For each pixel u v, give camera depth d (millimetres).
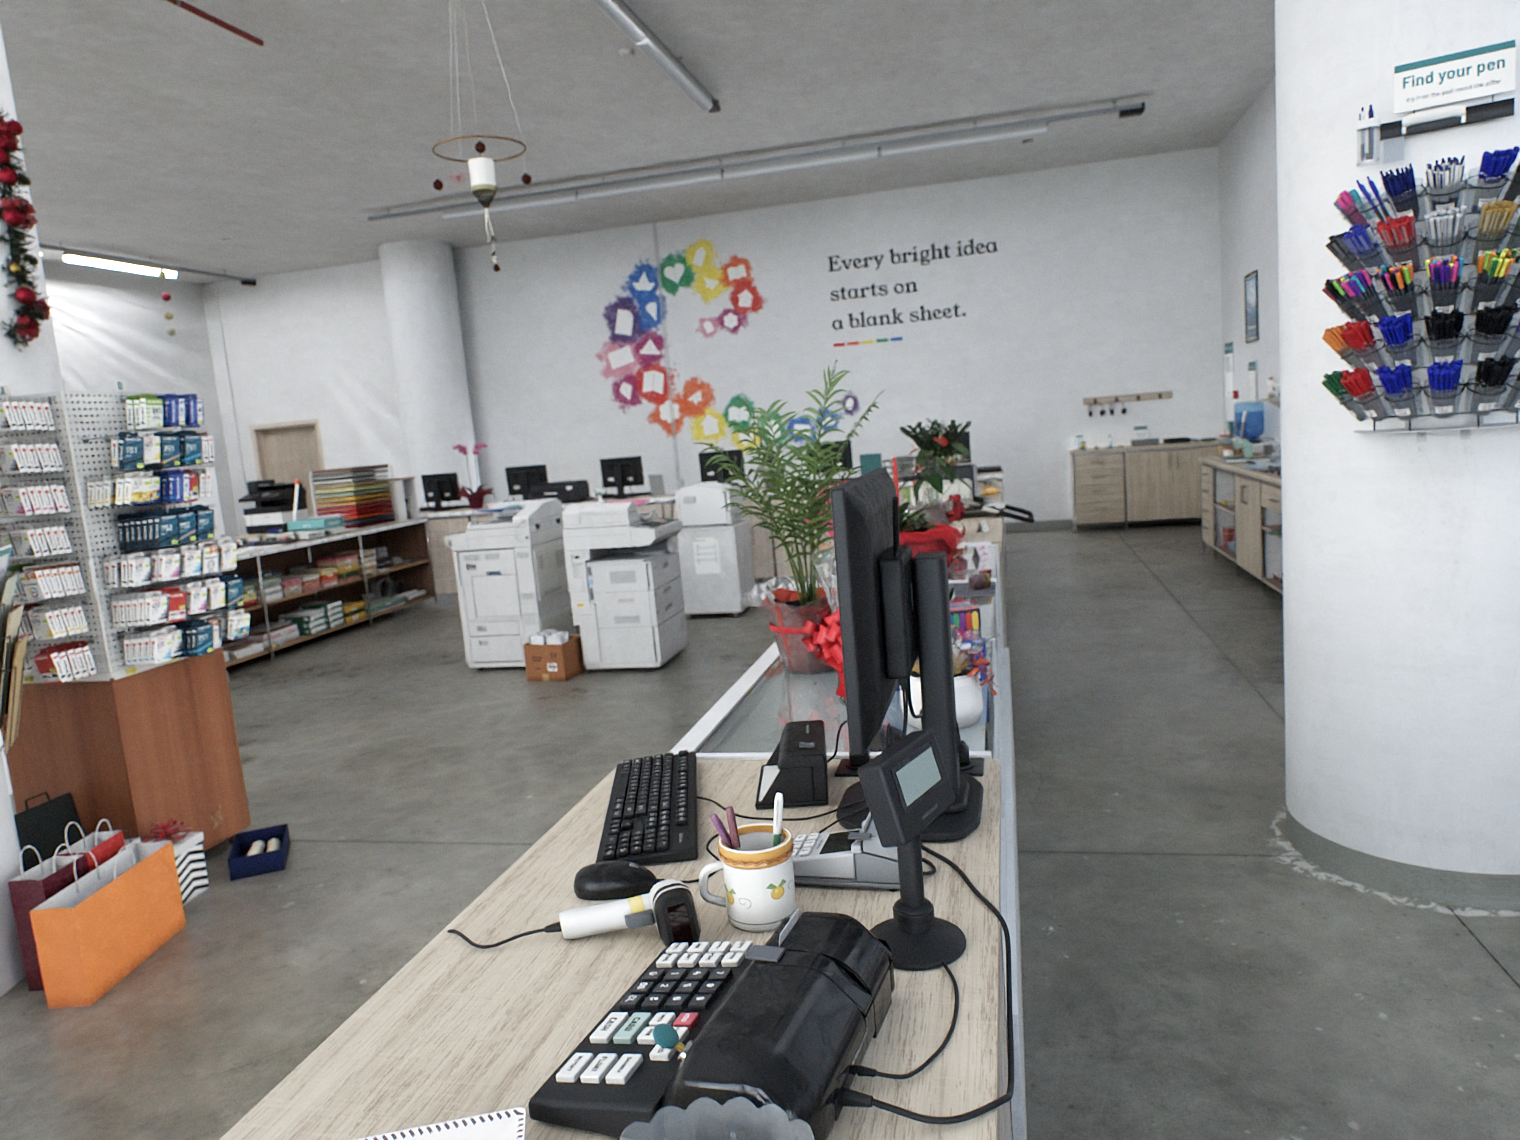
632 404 13486
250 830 4452
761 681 2482
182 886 3739
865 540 1339
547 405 13758
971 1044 980
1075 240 11966
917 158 10898
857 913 1257
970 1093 910
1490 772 2905
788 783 1610
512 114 8324
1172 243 11739
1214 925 2994
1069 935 3006
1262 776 4095
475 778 4898
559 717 5856
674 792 1680
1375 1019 2495
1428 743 2964
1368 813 3112
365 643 8716
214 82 7099
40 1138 2472
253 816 4628
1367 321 2727
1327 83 2923
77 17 5930
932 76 8263
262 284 14445
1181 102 9619
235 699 7011
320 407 14535
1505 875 2934
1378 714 3045
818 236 12619
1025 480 12507
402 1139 877
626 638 6800
